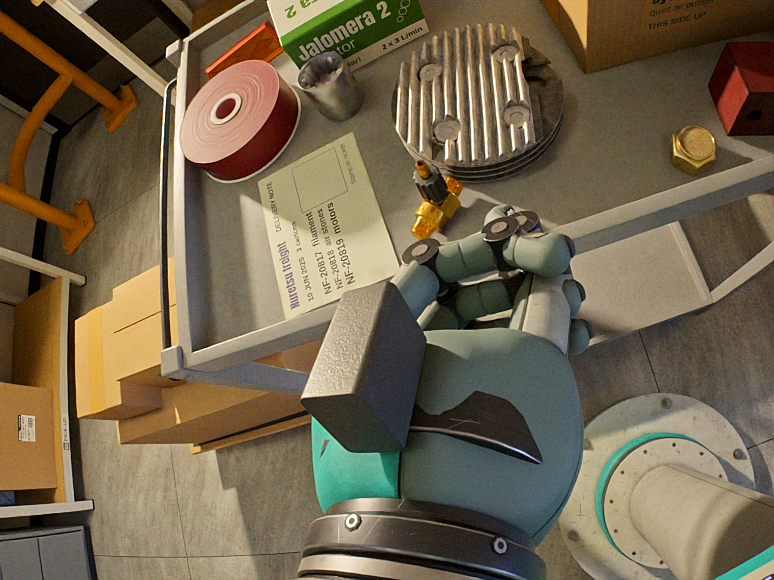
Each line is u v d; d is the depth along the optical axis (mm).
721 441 809
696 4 247
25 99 1996
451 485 86
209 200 439
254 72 409
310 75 379
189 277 393
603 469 891
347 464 97
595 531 868
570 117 318
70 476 1452
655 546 585
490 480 88
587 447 918
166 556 1319
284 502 1216
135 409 888
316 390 82
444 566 74
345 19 353
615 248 871
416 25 379
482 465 89
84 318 932
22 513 1209
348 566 77
